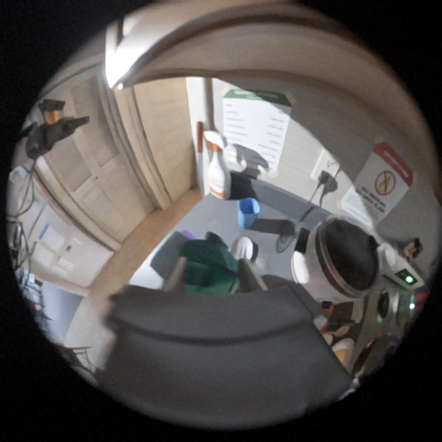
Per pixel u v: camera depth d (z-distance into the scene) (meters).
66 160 0.395
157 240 1.382
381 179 0.163
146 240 1.374
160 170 1.288
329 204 0.351
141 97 0.634
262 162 0.410
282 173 0.395
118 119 0.668
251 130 0.344
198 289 0.095
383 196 0.178
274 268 0.355
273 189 0.440
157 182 1.356
